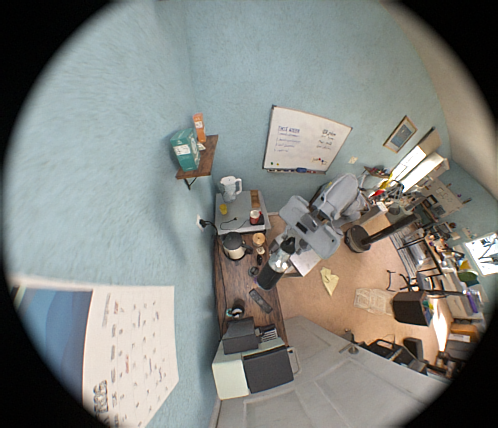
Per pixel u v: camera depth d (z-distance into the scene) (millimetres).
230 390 179
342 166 1211
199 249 567
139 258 177
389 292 1256
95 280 78
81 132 58
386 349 431
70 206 59
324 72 413
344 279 1439
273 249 1519
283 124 737
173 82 251
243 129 748
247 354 285
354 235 1634
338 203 239
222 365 234
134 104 136
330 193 250
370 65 306
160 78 183
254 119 692
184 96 359
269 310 563
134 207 181
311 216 224
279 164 1088
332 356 377
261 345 333
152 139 223
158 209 268
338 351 396
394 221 1005
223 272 688
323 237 262
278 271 298
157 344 134
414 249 1623
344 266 1563
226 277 673
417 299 732
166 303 215
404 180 1556
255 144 877
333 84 472
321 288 1367
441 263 816
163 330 168
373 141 874
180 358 175
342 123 719
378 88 421
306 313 1174
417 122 560
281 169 1148
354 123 720
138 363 77
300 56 347
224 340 320
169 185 331
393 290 1180
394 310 1007
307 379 281
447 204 1322
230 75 423
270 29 231
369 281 1403
